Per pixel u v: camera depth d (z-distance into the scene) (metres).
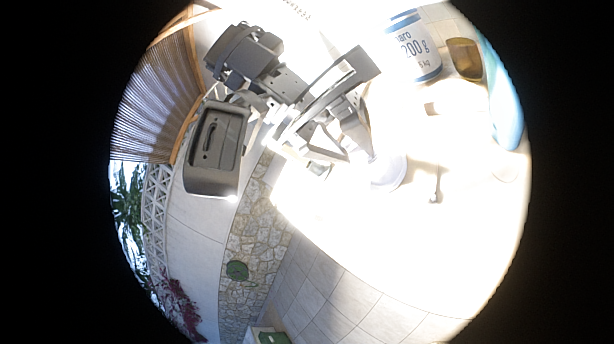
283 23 0.251
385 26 0.094
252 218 1.497
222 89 0.844
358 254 0.150
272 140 0.146
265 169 1.617
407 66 0.157
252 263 1.421
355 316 0.524
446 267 0.052
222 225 1.255
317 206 0.281
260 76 0.064
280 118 0.090
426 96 0.131
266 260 1.555
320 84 0.578
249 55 0.051
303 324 0.699
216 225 1.201
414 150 0.154
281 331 0.711
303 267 1.313
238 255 1.318
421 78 0.162
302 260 1.397
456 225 0.067
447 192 0.092
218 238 1.191
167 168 0.766
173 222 0.750
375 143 0.230
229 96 0.051
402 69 0.174
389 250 0.120
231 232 1.308
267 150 1.624
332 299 0.785
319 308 0.782
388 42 0.127
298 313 0.862
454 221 0.071
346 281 0.835
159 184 0.652
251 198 1.507
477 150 0.063
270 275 1.556
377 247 0.135
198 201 1.069
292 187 0.445
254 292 1.332
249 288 1.294
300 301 0.985
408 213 0.126
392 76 0.228
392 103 0.235
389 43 0.128
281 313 0.994
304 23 0.249
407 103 0.196
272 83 0.071
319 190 0.306
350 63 0.057
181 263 0.654
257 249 1.497
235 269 1.122
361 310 0.543
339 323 0.538
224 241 1.207
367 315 0.475
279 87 0.075
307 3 0.148
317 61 0.438
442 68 0.116
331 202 0.252
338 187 0.258
